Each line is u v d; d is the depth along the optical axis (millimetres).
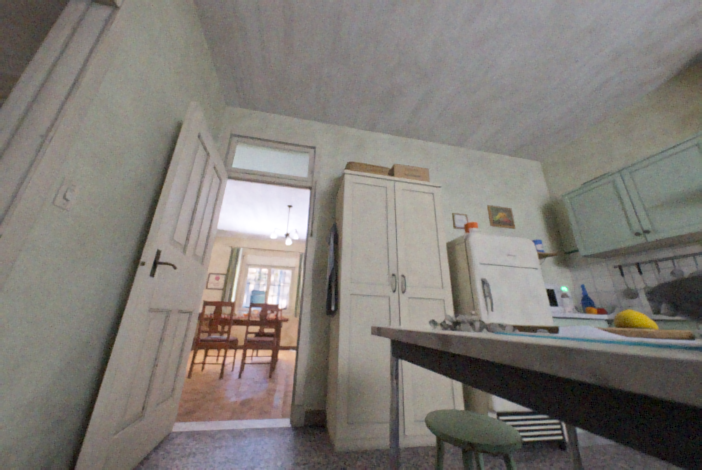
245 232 6403
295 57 2049
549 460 1454
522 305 1735
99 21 1016
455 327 516
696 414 179
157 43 1367
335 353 1681
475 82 2206
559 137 2810
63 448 1019
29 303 834
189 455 1372
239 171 2336
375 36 1876
